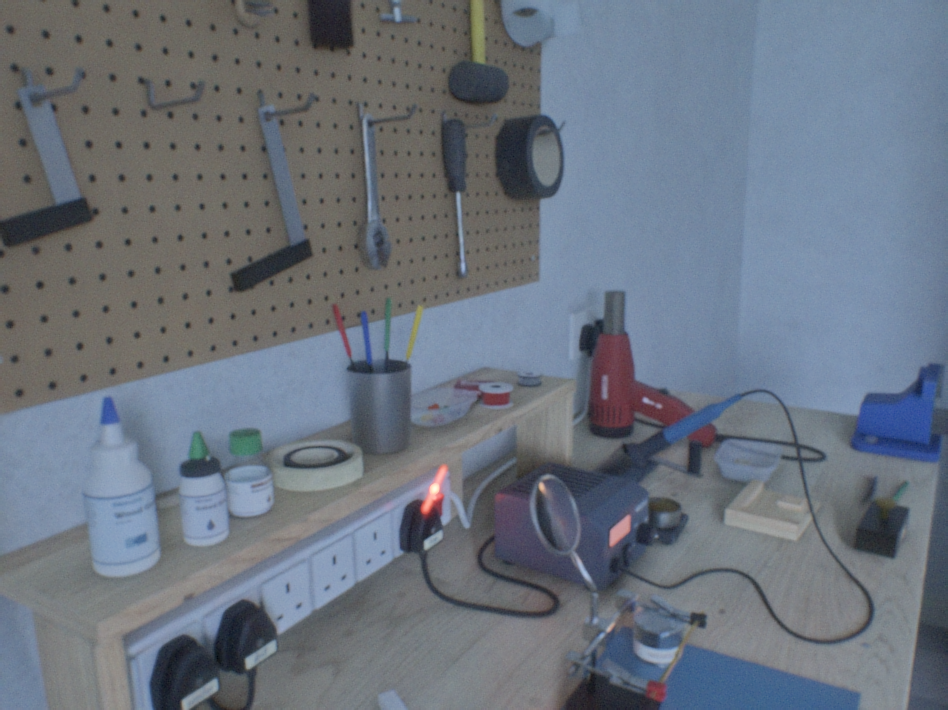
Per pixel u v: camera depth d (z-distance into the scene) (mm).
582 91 1355
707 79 1953
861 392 2349
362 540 739
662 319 1851
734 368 2518
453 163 963
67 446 625
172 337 674
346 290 859
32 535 608
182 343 684
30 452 600
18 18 535
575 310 1427
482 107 1051
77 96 578
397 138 905
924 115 2127
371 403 783
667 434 939
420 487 826
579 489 885
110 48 596
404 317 991
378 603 816
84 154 588
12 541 595
